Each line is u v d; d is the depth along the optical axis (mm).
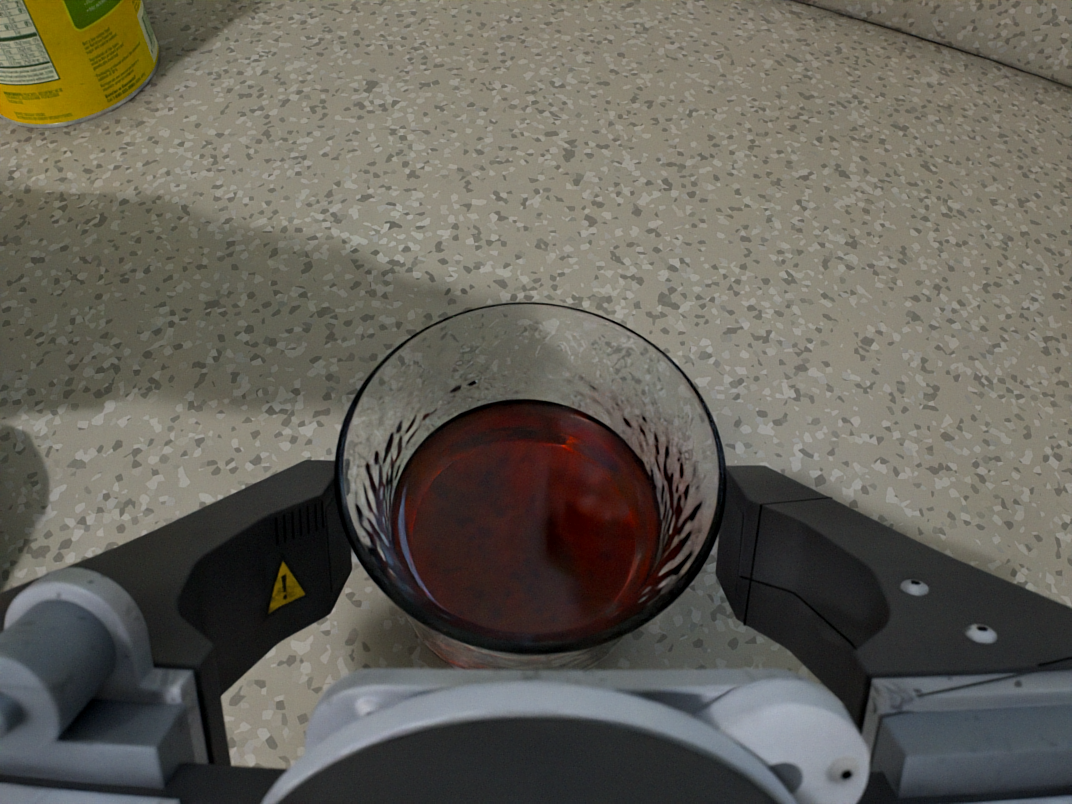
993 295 285
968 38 357
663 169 307
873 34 367
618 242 286
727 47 352
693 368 260
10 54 273
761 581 147
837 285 282
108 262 270
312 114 314
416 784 54
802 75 345
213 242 277
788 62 349
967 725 85
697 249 287
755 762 65
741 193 303
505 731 58
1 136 301
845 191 307
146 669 90
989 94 349
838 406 255
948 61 360
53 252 271
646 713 63
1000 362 269
